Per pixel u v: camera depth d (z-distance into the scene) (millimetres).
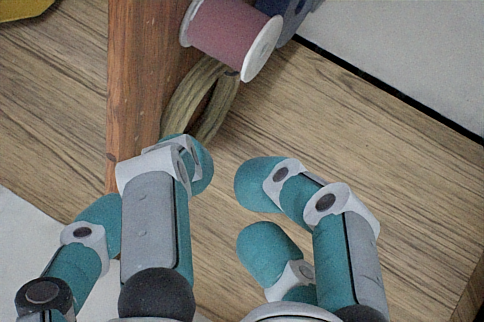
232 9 534
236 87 682
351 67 1068
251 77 555
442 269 713
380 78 813
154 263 205
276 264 306
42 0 784
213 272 679
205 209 711
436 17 723
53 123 736
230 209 714
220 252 690
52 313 255
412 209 742
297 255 310
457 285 707
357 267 226
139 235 214
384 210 737
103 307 639
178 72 585
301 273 305
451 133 797
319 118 783
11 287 637
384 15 754
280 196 278
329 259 232
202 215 707
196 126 694
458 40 728
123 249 215
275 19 530
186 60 586
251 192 294
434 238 729
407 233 728
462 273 714
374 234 254
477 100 765
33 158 713
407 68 784
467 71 747
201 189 295
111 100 491
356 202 250
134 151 554
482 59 728
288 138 765
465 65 744
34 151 717
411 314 685
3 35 781
